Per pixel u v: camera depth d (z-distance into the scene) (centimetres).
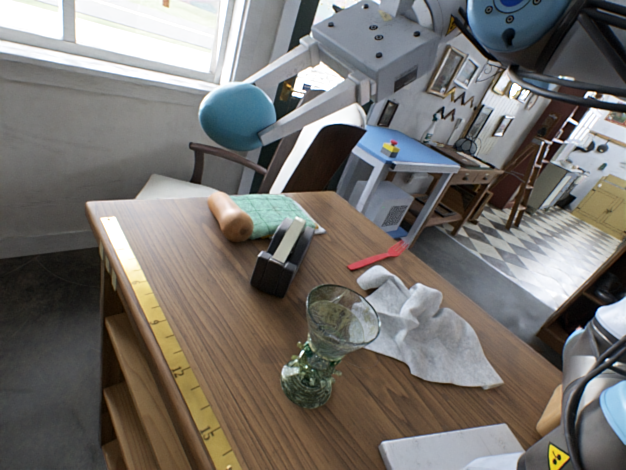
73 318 136.9
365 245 76.9
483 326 65.5
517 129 452.8
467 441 40.8
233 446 32.9
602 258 486.4
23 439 100.0
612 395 25.3
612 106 18.2
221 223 58.8
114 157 154.1
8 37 116.8
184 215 62.6
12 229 145.7
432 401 45.9
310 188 112.9
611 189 635.4
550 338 239.9
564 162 525.0
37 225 151.0
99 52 134.8
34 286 143.0
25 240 150.3
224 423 34.4
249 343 43.7
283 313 50.2
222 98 26.2
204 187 159.5
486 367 54.0
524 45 23.9
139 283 45.6
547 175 534.5
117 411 78.6
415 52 29.2
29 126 128.3
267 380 40.1
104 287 64.4
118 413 78.4
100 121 142.0
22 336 124.3
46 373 116.8
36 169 138.0
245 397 37.5
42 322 131.2
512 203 541.3
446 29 32.4
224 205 61.3
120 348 64.4
